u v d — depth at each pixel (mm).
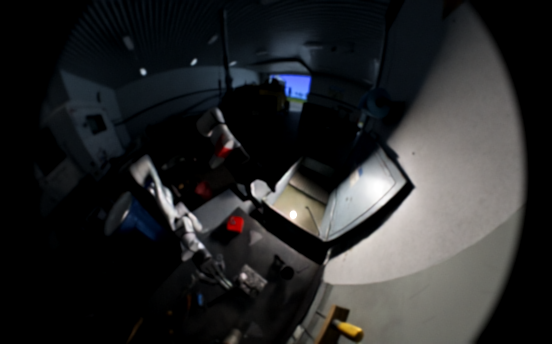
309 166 1366
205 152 2812
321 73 9100
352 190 556
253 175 281
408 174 158
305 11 1175
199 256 226
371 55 2108
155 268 464
